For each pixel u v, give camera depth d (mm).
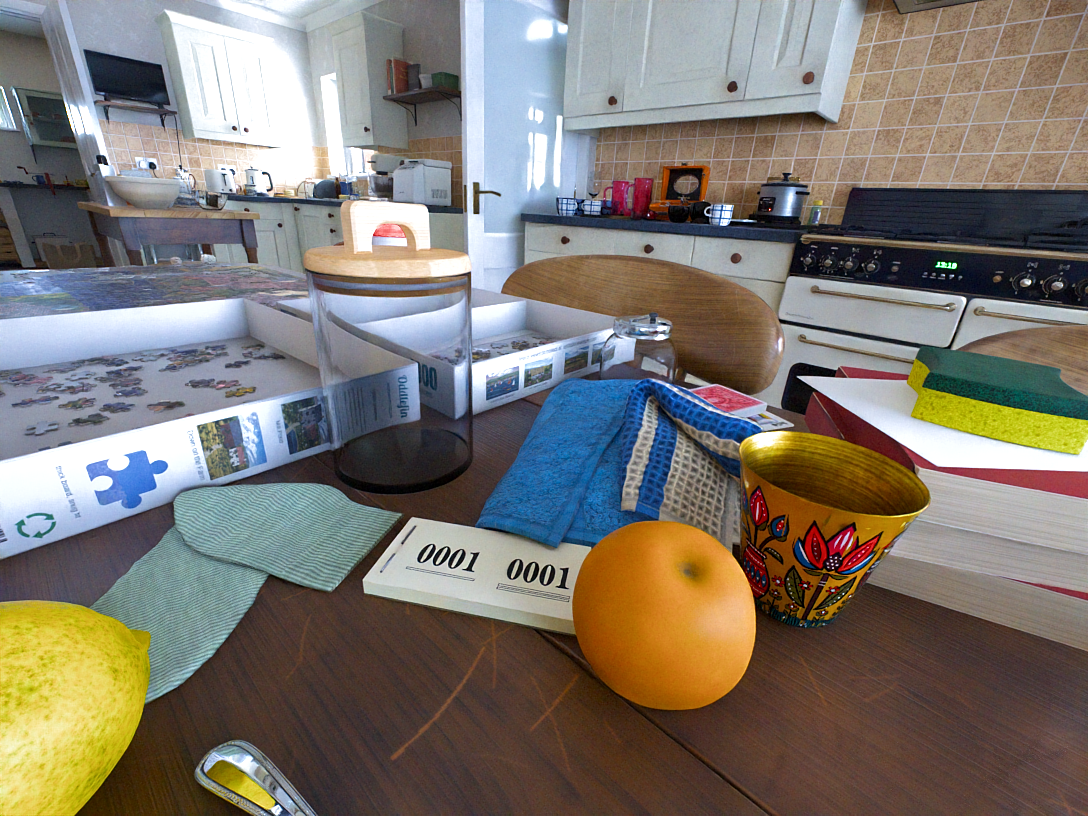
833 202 2138
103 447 262
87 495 263
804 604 216
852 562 198
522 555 253
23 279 937
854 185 2072
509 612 220
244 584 233
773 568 217
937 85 1823
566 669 202
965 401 253
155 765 161
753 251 1873
